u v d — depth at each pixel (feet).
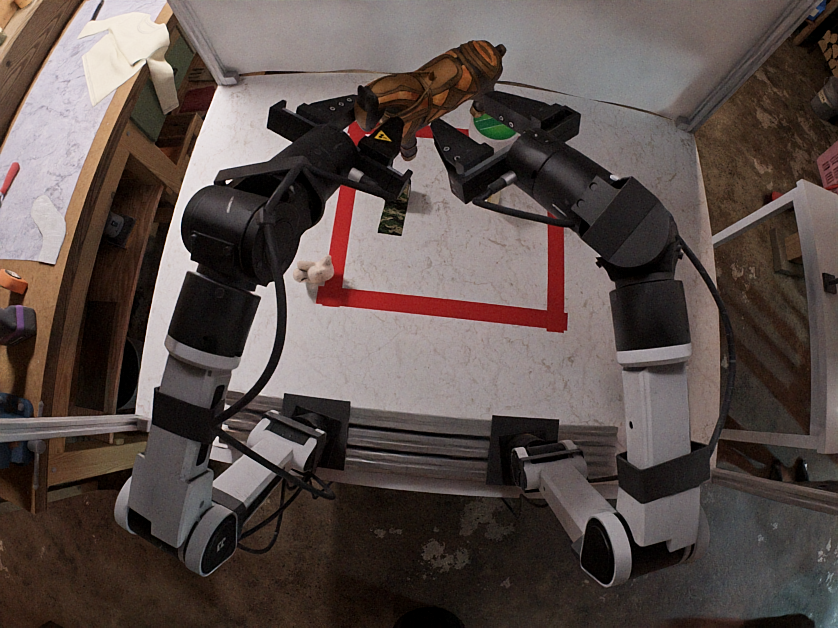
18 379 2.269
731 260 5.578
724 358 5.290
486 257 2.550
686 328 0.788
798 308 5.448
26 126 2.702
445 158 1.187
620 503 0.890
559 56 2.440
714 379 2.414
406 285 2.514
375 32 2.412
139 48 2.769
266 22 2.300
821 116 6.236
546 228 2.590
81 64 2.824
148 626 4.490
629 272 0.851
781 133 6.138
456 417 2.291
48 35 2.825
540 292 2.512
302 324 2.468
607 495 2.294
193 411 0.785
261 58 2.688
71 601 4.480
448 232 2.578
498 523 4.902
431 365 2.429
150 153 3.386
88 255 2.797
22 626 4.286
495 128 2.550
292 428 1.786
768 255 5.612
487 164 1.038
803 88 6.470
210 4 2.080
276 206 0.776
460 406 2.387
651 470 0.781
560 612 4.652
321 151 0.948
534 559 4.806
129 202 3.722
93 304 3.453
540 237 2.578
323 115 1.070
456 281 2.520
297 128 1.065
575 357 2.440
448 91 1.263
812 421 2.725
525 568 4.783
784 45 6.749
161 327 2.459
